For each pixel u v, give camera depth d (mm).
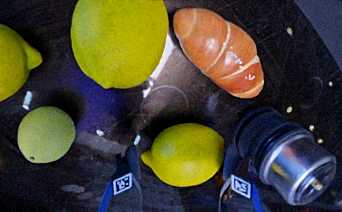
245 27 199
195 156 177
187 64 203
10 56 115
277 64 231
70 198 249
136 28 104
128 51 106
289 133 193
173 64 199
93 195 256
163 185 278
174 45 190
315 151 169
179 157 176
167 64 198
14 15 142
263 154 205
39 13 148
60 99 187
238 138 254
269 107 255
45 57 166
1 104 172
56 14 152
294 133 193
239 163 173
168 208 307
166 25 130
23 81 138
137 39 106
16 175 212
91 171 236
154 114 221
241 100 242
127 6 102
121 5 101
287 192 172
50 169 220
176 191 291
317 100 280
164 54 192
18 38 127
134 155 177
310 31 220
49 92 181
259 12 195
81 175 235
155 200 290
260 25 202
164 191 285
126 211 287
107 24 98
